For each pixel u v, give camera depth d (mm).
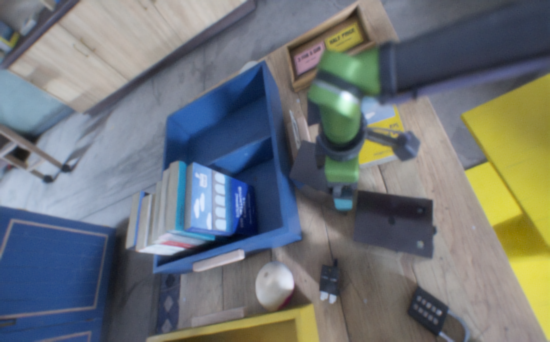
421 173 474
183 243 501
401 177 488
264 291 444
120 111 2699
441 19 1380
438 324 379
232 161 605
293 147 583
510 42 147
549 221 384
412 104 528
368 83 200
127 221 2000
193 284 619
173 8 2073
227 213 502
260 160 626
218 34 2350
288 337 470
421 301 398
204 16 2175
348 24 672
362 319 436
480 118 474
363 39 633
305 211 553
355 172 296
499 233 793
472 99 1169
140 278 1723
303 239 533
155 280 1657
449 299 394
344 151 280
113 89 2642
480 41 154
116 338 1635
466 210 423
